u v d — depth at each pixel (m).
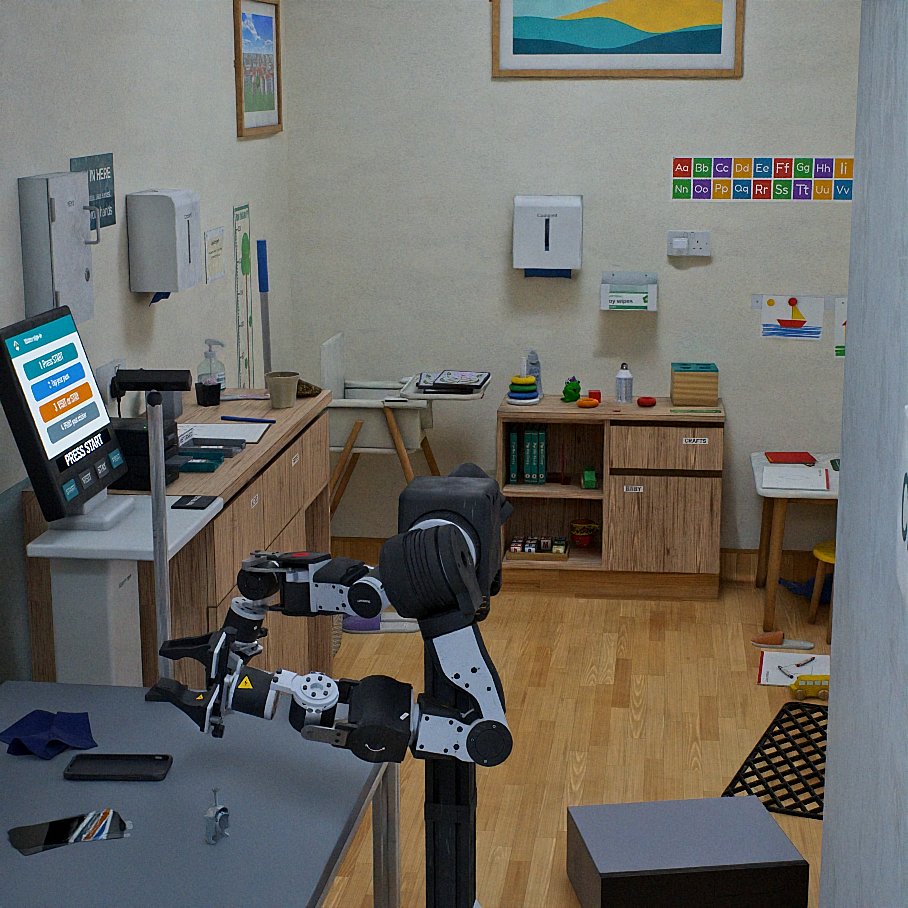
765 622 5.559
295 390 4.476
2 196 3.449
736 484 6.082
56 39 3.730
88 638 3.298
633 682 5.114
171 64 4.592
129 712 2.923
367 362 6.147
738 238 5.896
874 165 0.899
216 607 3.595
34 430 3.118
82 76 3.900
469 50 5.868
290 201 6.054
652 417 5.730
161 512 2.917
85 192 3.737
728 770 4.465
